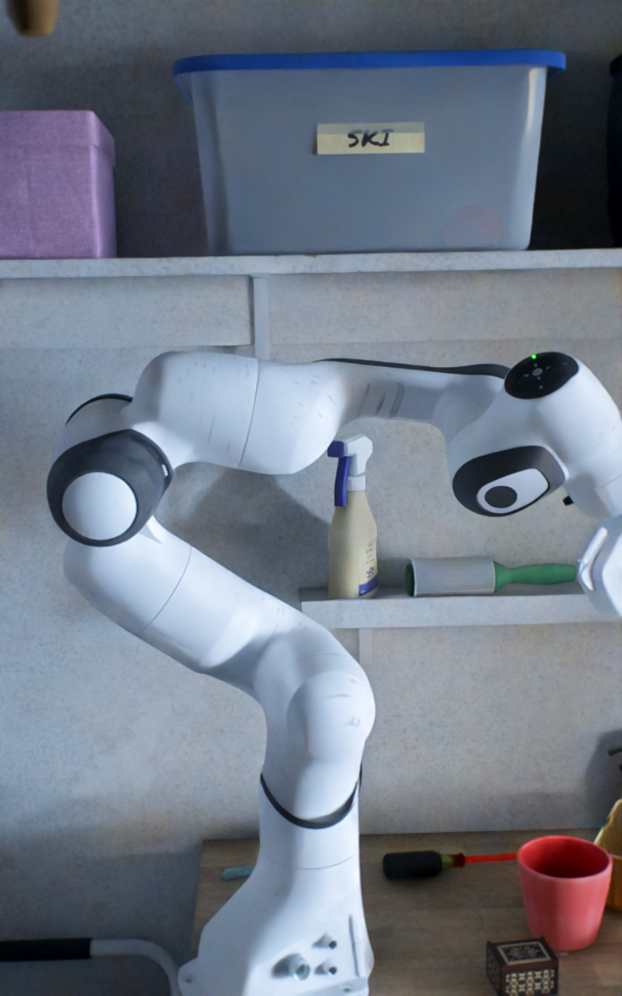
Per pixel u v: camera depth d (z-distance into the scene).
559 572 1.549
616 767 1.676
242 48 1.489
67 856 1.678
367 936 1.423
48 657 1.625
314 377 1.178
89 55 1.486
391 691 1.647
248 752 1.657
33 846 1.674
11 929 1.695
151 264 1.235
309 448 1.164
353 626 1.486
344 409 1.209
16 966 1.706
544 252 1.244
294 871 1.299
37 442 1.571
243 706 1.645
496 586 1.533
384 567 1.615
